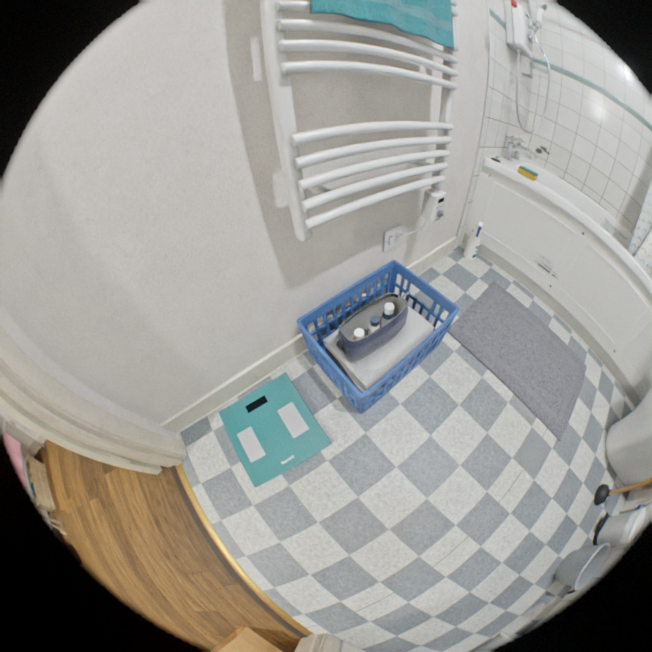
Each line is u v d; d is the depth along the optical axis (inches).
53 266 5.94
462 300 38.67
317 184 14.48
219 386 26.48
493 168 31.48
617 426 15.96
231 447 24.83
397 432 26.12
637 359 17.20
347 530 18.44
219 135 10.77
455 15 6.30
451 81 13.62
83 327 10.00
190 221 13.45
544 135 31.16
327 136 12.26
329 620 8.27
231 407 27.46
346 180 20.10
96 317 10.84
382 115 16.81
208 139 10.48
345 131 12.64
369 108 15.59
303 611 9.32
